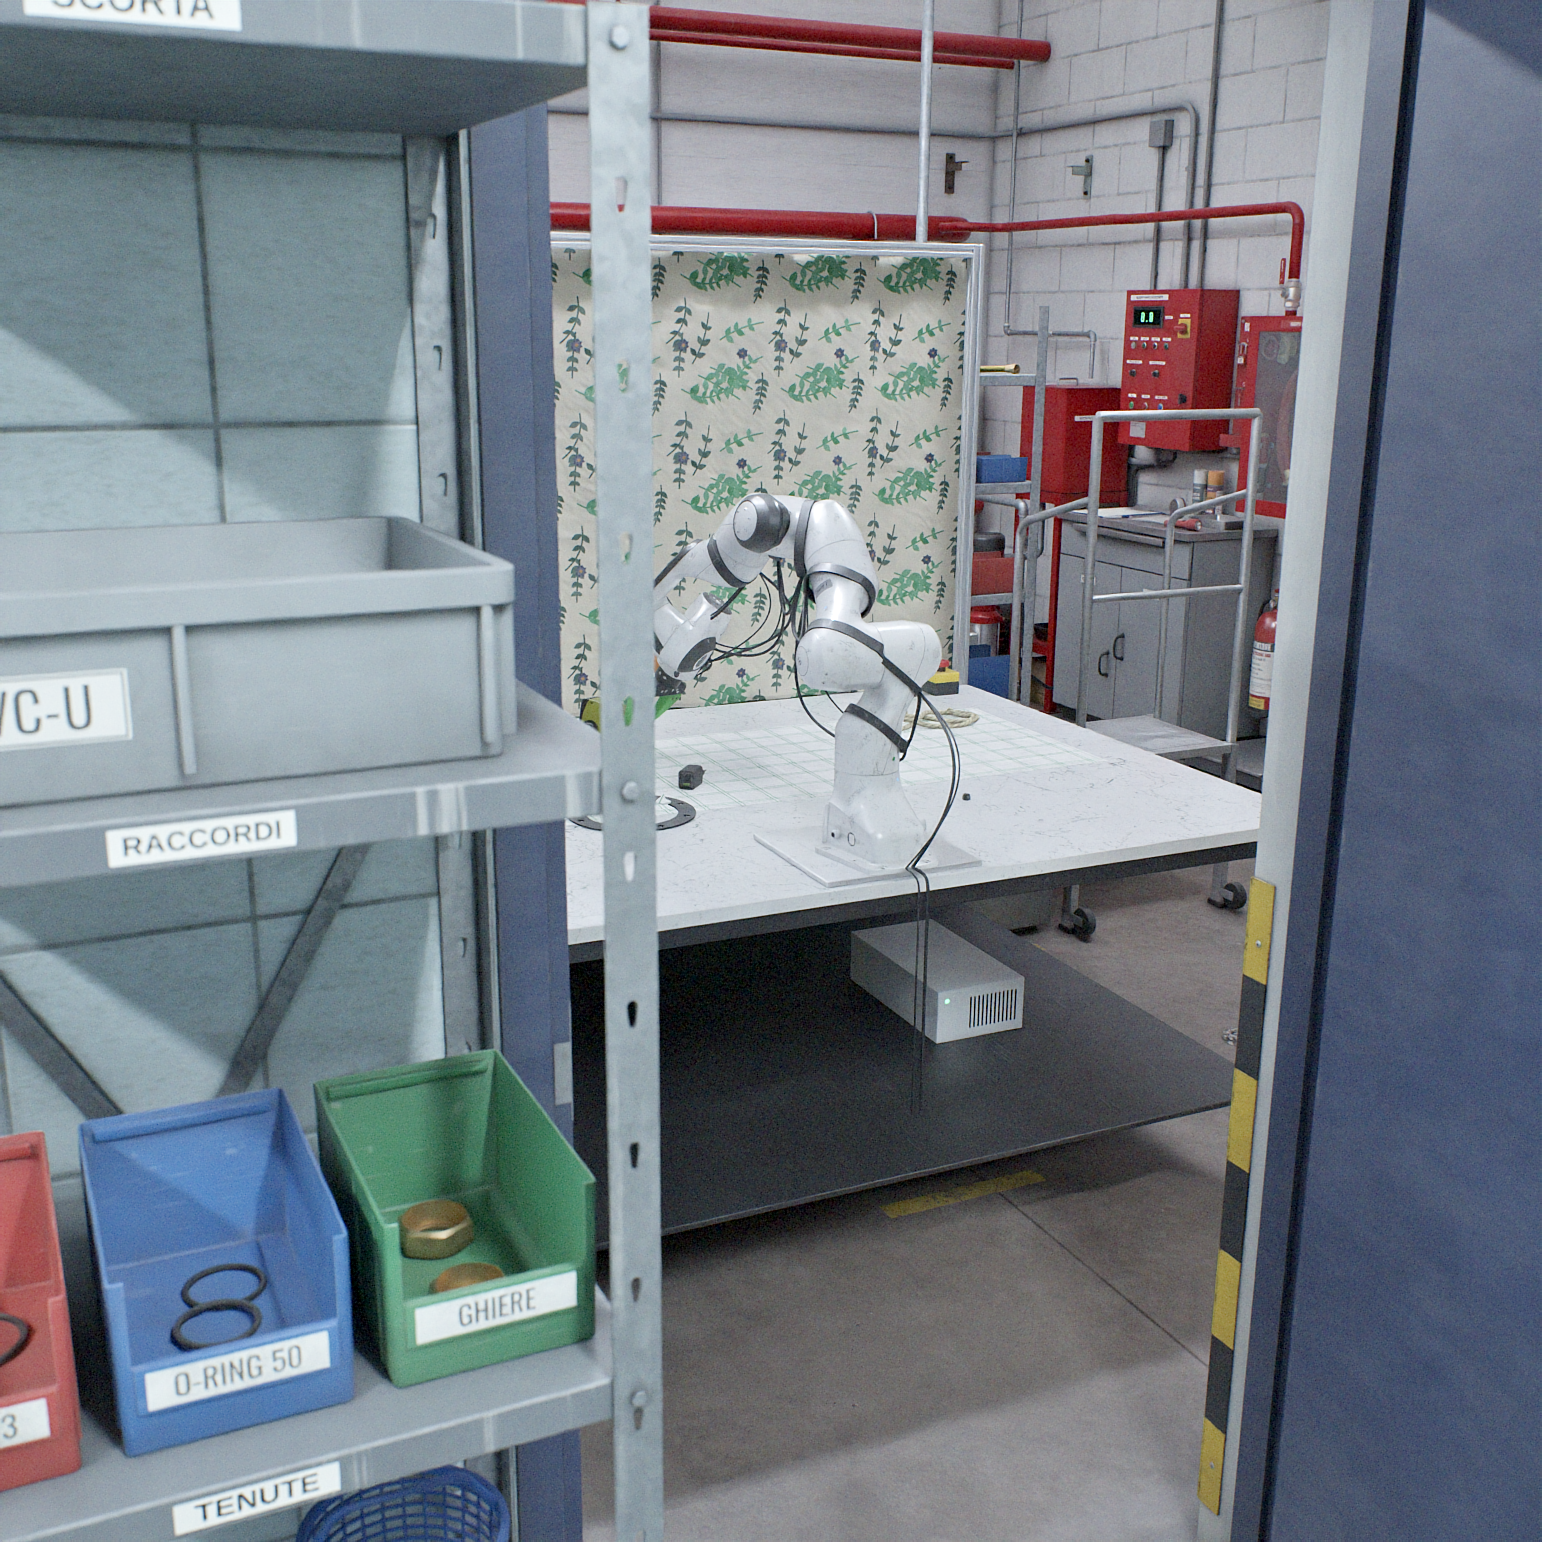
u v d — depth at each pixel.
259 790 0.980
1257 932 2.143
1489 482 1.650
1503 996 1.699
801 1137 3.101
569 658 3.829
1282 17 6.281
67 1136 1.373
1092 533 4.507
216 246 1.262
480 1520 1.414
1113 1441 2.625
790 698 4.195
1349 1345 1.959
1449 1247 1.800
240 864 1.380
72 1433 1.045
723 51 7.383
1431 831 1.764
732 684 4.012
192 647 0.962
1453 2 1.632
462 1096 1.365
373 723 1.018
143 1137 1.260
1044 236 7.764
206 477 1.298
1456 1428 1.817
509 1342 1.165
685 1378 2.772
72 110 1.153
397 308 1.329
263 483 1.317
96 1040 1.364
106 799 0.960
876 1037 3.534
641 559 1.013
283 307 1.292
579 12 0.925
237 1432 1.093
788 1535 2.417
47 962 1.333
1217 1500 2.342
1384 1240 1.889
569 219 7.075
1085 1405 2.712
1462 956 1.743
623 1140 1.105
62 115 1.183
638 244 0.966
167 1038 1.389
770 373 3.857
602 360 0.974
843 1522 2.444
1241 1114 2.209
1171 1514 2.466
